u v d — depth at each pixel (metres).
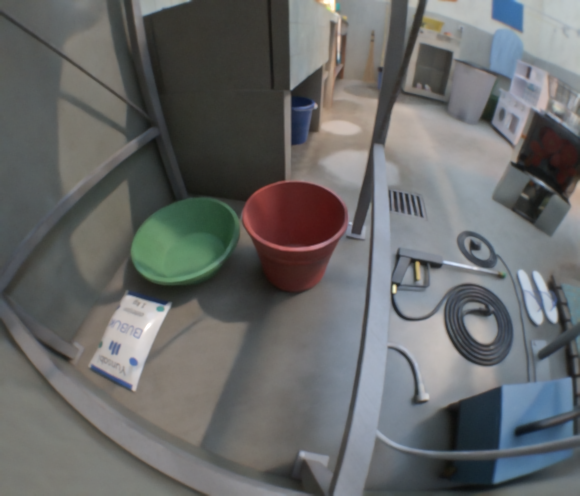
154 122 0.769
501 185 0.998
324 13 0.890
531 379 0.448
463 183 1.171
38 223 0.439
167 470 0.165
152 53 0.647
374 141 0.626
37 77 0.329
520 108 1.437
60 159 0.496
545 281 0.691
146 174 0.868
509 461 0.196
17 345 0.277
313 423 0.487
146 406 0.498
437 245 0.860
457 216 0.977
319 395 0.535
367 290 0.337
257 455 0.435
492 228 0.920
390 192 1.105
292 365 0.592
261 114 0.743
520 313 0.616
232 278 0.786
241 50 0.602
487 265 0.771
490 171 1.296
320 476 0.254
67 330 0.587
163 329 0.658
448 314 0.661
